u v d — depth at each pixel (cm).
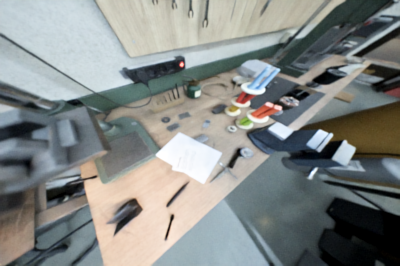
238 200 81.8
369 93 177.1
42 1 16.5
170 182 25.8
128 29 23.6
